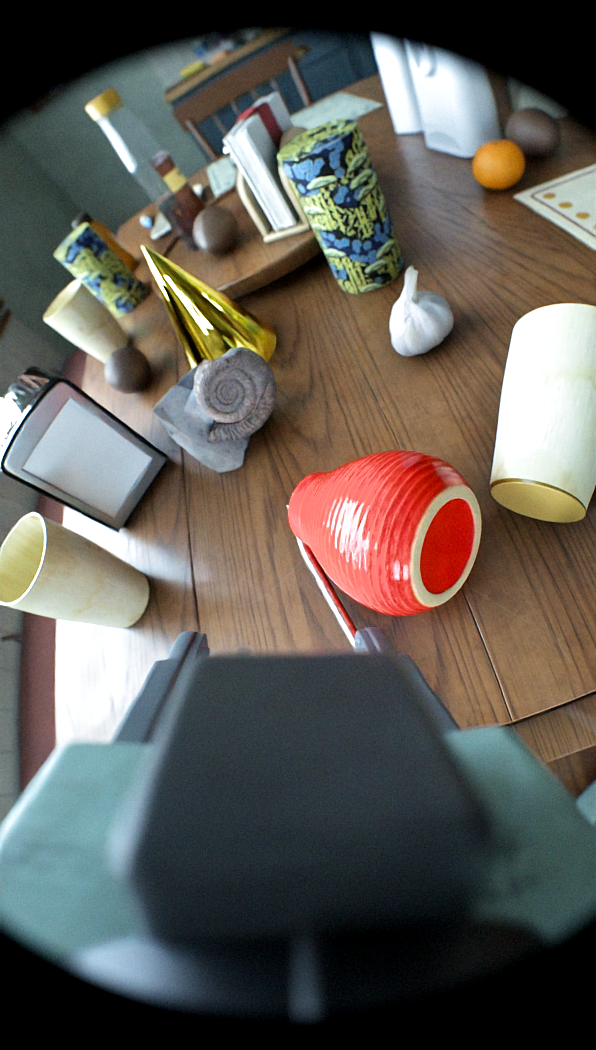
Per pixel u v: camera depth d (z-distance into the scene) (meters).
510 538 0.243
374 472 0.199
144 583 0.356
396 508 0.184
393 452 0.212
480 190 0.385
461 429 0.286
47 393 0.295
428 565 0.196
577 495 0.188
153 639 0.338
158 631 0.339
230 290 0.437
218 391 0.324
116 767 0.058
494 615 0.230
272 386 0.338
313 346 0.392
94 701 0.342
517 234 0.335
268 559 0.318
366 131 0.584
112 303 0.623
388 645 0.139
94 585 0.296
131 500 0.398
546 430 0.193
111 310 0.643
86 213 0.619
